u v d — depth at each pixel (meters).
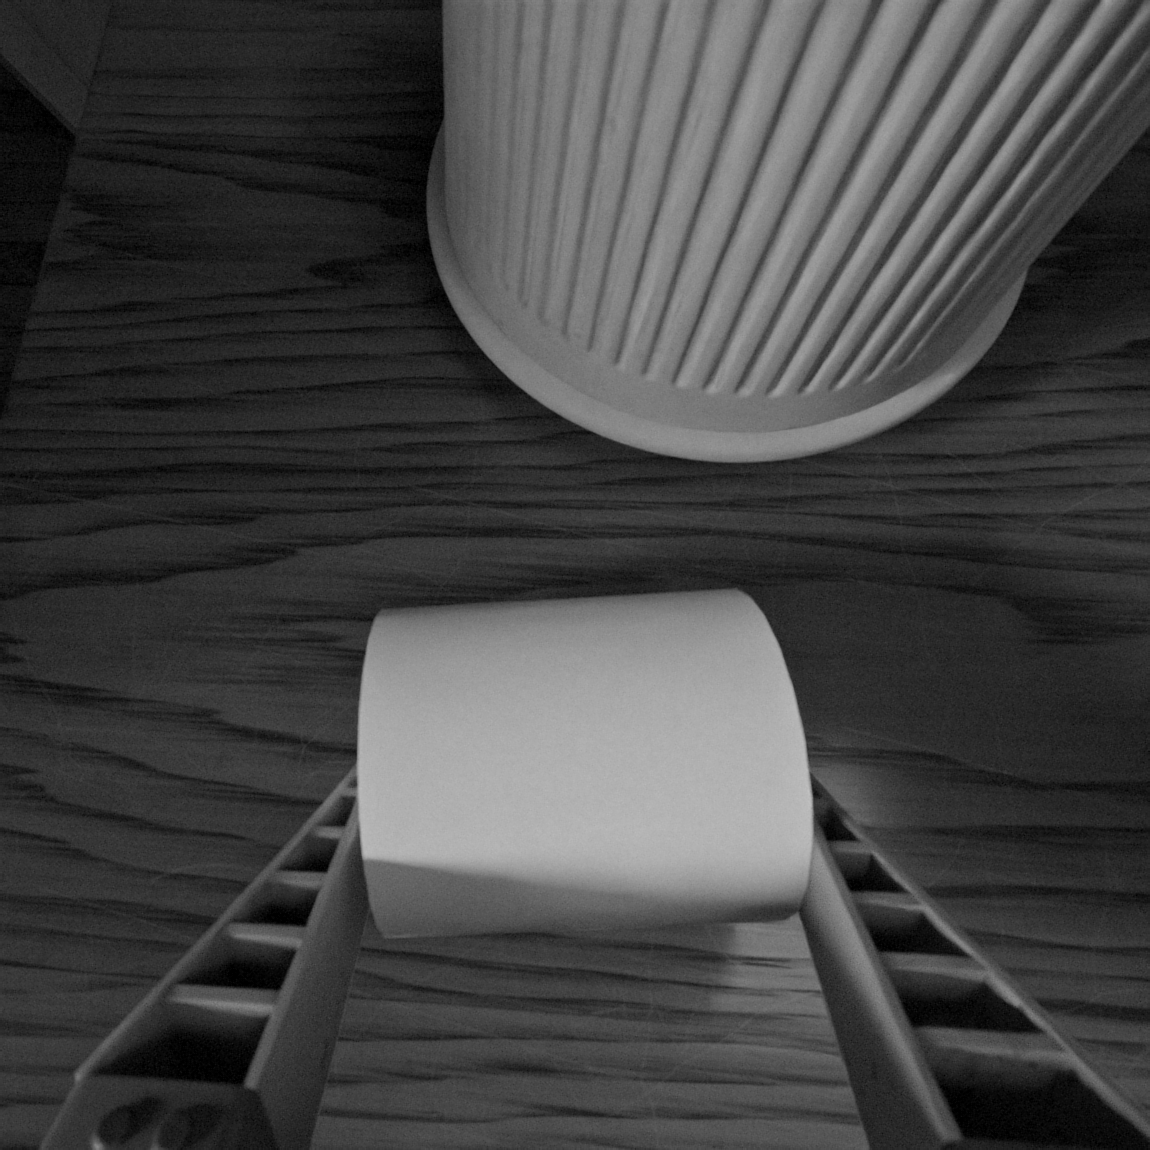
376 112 0.260
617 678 0.135
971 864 0.182
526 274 0.173
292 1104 0.104
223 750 0.199
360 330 0.235
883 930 0.116
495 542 0.212
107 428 0.229
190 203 0.252
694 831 0.128
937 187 0.117
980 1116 0.099
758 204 0.123
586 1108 0.171
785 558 0.206
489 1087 0.174
